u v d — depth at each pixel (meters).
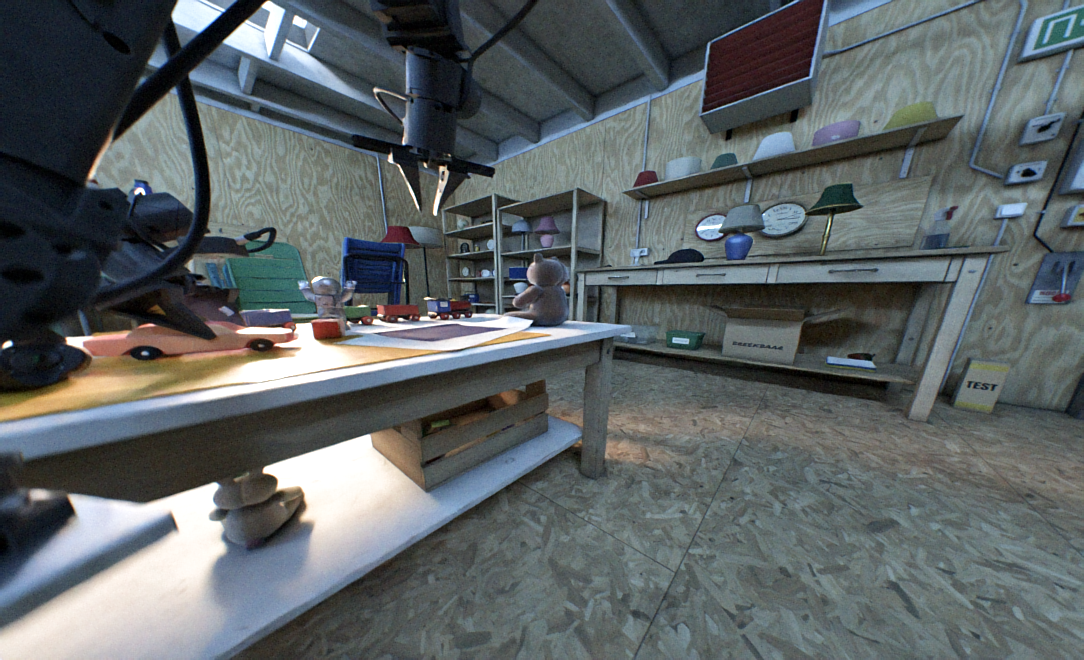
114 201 0.094
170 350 0.346
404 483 0.612
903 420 1.230
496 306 3.040
